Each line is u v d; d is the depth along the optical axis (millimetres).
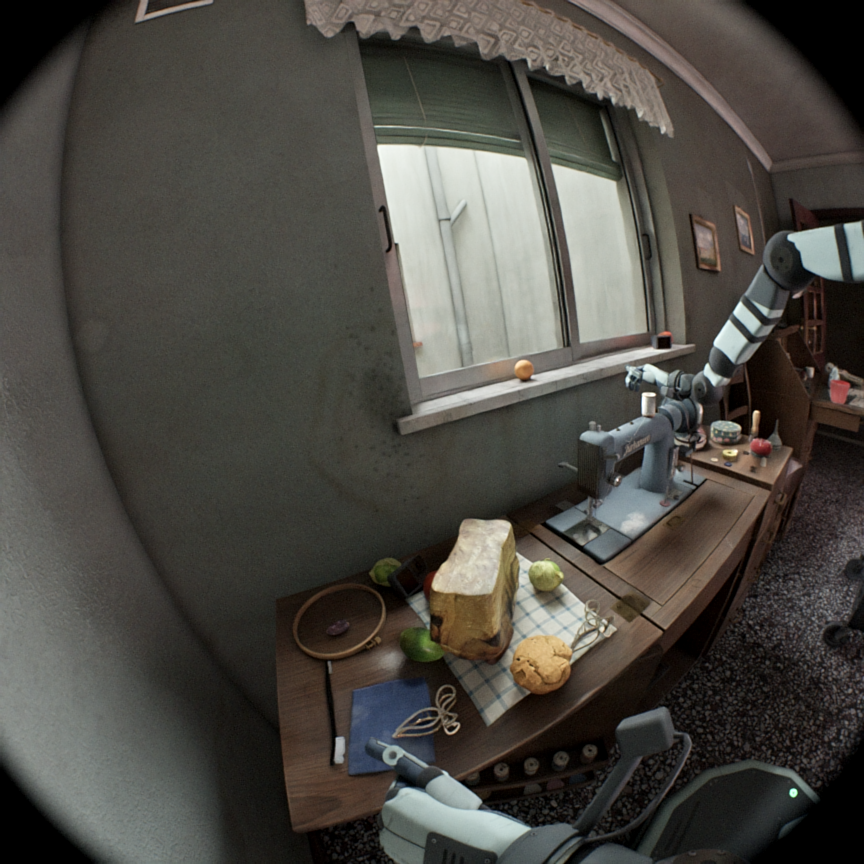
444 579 391
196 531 560
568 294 888
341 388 617
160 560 537
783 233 244
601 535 600
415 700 362
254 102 404
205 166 413
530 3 449
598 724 417
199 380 512
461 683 378
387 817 111
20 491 230
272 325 542
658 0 400
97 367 423
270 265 514
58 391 344
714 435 801
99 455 444
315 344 580
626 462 868
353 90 465
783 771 224
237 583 614
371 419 653
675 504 620
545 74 719
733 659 725
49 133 202
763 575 974
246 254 493
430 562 650
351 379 620
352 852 465
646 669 362
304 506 639
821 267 200
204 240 455
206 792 310
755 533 583
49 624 211
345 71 443
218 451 551
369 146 595
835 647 474
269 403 571
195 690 477
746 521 488
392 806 114
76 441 380
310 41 389
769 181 1461
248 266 500
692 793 319
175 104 340
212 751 406
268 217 489
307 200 507
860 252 135
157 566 536
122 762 200
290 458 608
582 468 594
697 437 628
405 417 666
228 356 524
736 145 1113
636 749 89
